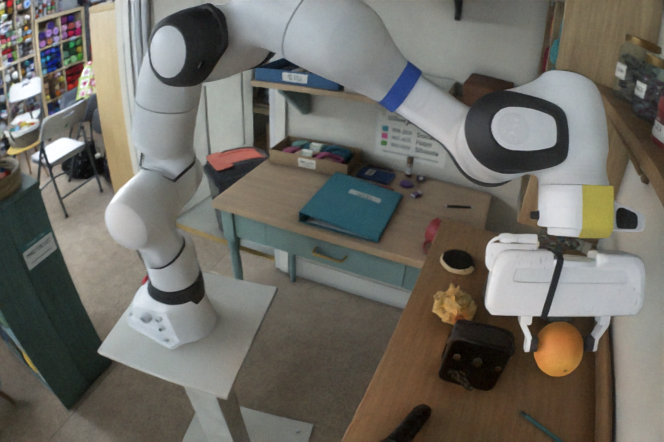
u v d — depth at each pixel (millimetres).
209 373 783
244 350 844
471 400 619
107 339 813
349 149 1742
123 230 602
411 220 1405
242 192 1497
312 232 1326
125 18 1813
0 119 3311
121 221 596
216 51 444
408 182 1598
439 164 1641
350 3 408
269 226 1426
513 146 382
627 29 663
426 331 748
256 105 3171
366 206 1425
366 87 483
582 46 734
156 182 657
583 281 410
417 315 782
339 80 461
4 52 2975
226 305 950
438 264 914
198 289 816
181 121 590
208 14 425
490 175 429
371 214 1392
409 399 622
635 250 676
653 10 607
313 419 1548
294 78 1394
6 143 3426
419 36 1403
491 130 387
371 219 1369
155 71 457
